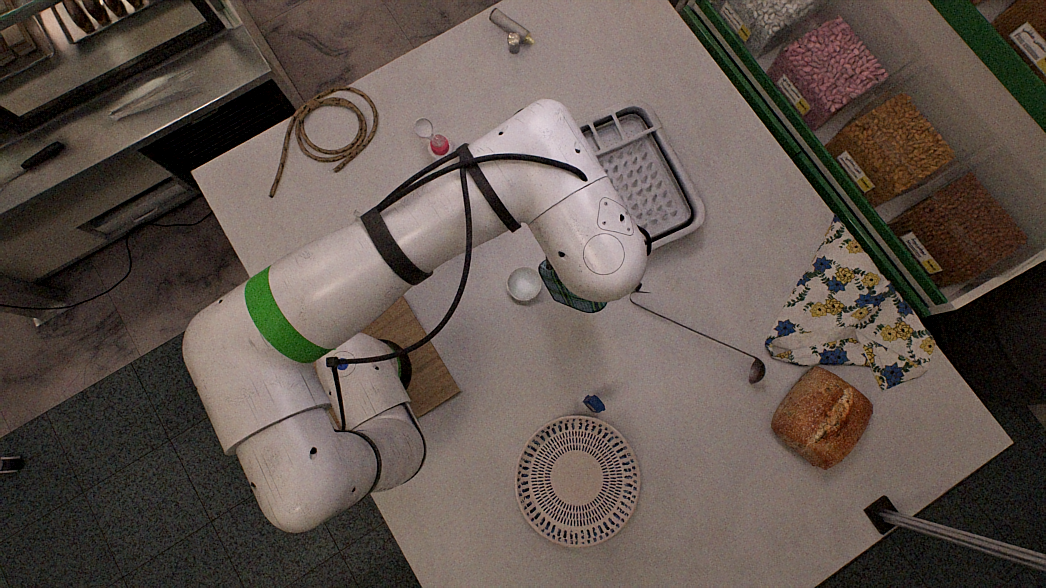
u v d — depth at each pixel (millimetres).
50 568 1865
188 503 1906
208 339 605
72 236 1857
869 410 1183
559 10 1447
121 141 1451
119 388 1980
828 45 1431
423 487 1216
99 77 1446
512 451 1232
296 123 1359
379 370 1023
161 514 1899
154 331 2019
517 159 549
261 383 601
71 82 1483
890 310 1292
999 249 1338
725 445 1237
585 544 1164
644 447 1235
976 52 1240
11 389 1977
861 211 1463
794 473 1227
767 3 1474
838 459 1167
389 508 1208
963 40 1250
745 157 1370
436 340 1279
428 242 588
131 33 1512
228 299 617
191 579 1860
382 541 1886
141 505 1905
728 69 1586
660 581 1183
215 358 601
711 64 1419
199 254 2076
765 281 1310
